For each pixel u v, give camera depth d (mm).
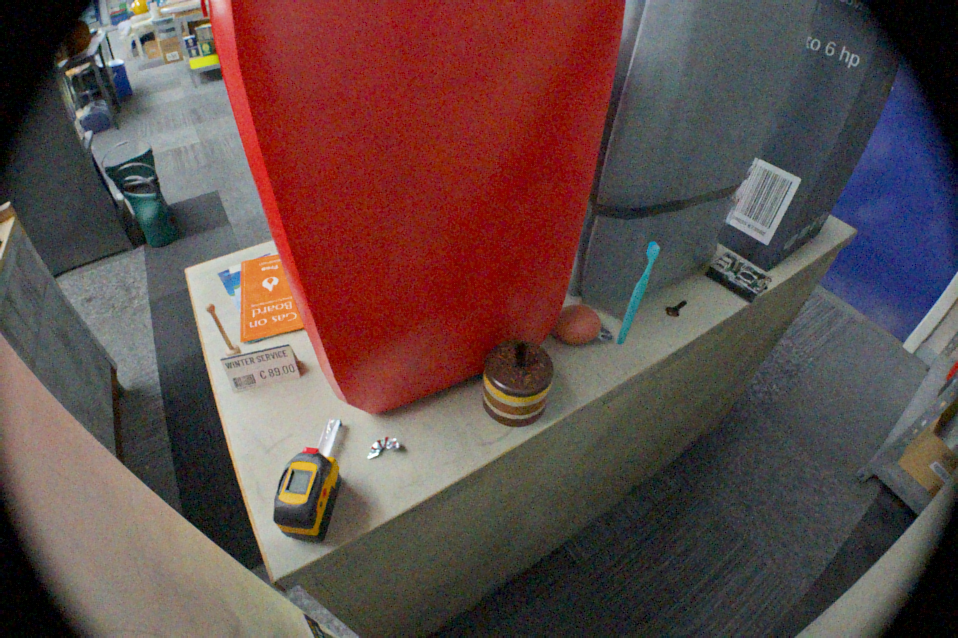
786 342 1958
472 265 446
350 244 360
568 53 341
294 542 446
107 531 253
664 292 749
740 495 1437
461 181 374
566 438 656
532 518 854
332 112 286
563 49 336
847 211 2004
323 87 273
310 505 411
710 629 1146
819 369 1845
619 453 917
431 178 357
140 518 310
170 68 5169
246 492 482
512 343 552
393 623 808
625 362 635
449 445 534
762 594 1208
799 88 622
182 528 384
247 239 2405
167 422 1569
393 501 483
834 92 583
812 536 1327
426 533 584
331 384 493
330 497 457
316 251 350
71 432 261
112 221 2179
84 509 237
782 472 1496
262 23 234
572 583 1243
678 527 1362
